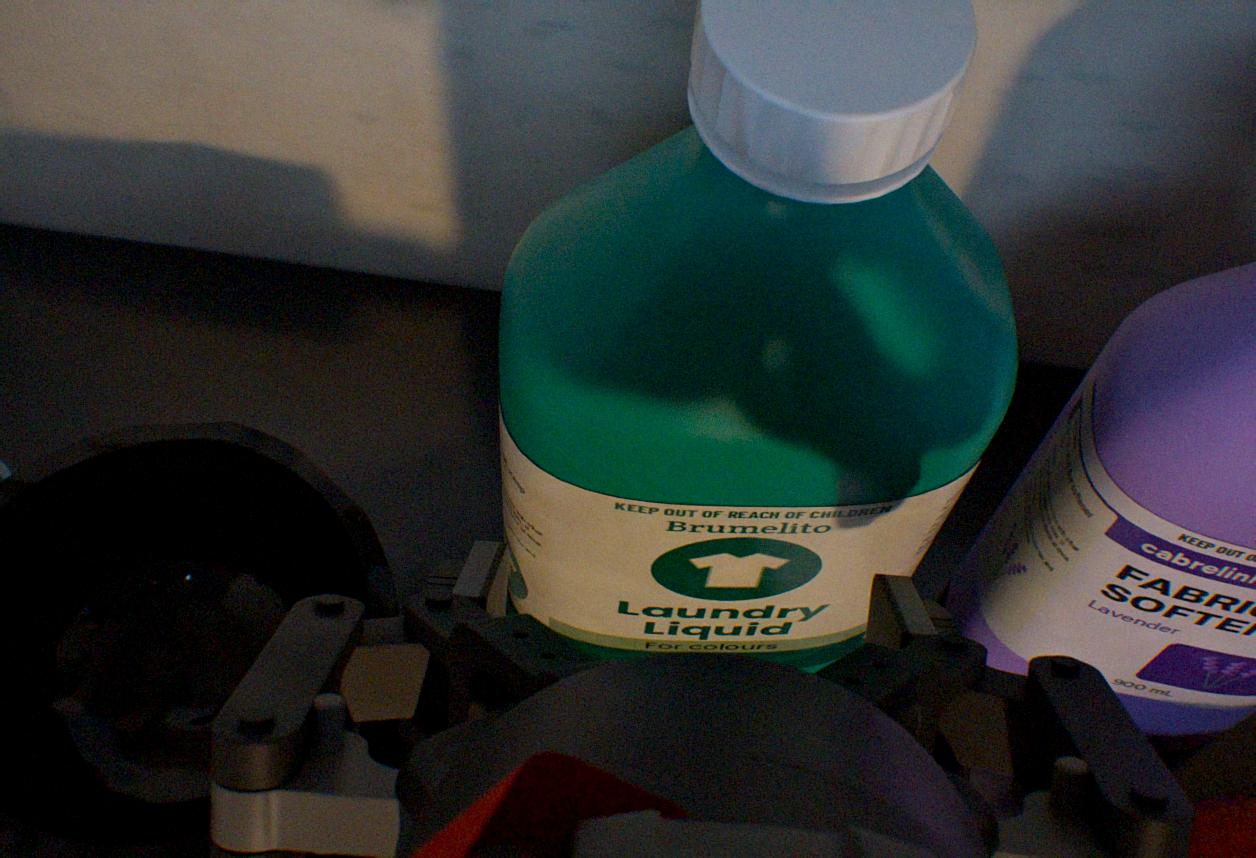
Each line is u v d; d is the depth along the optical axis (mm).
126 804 405
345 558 413
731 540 321
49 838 346
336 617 245
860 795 145
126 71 446
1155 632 372
